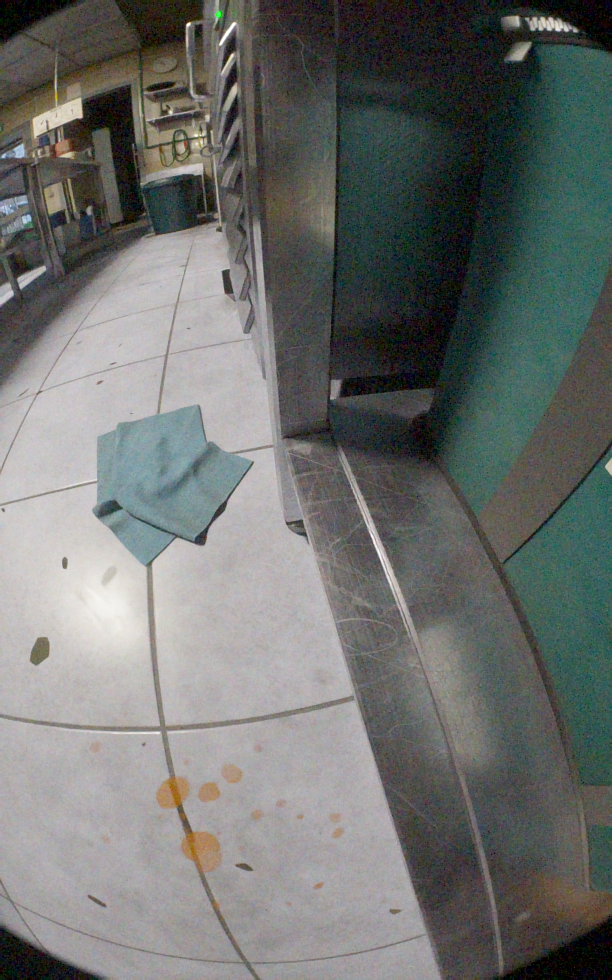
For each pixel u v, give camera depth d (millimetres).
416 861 77
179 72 1279
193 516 387
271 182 110
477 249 126
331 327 184
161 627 307
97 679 266
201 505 394
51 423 520
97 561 352
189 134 2051
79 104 873
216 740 239
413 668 145
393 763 115
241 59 85
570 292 85
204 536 375
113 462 448
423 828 90
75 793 178
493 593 167
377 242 237
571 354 96
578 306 84
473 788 100
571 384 100
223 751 233
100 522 386
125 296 947
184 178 1587
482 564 179
